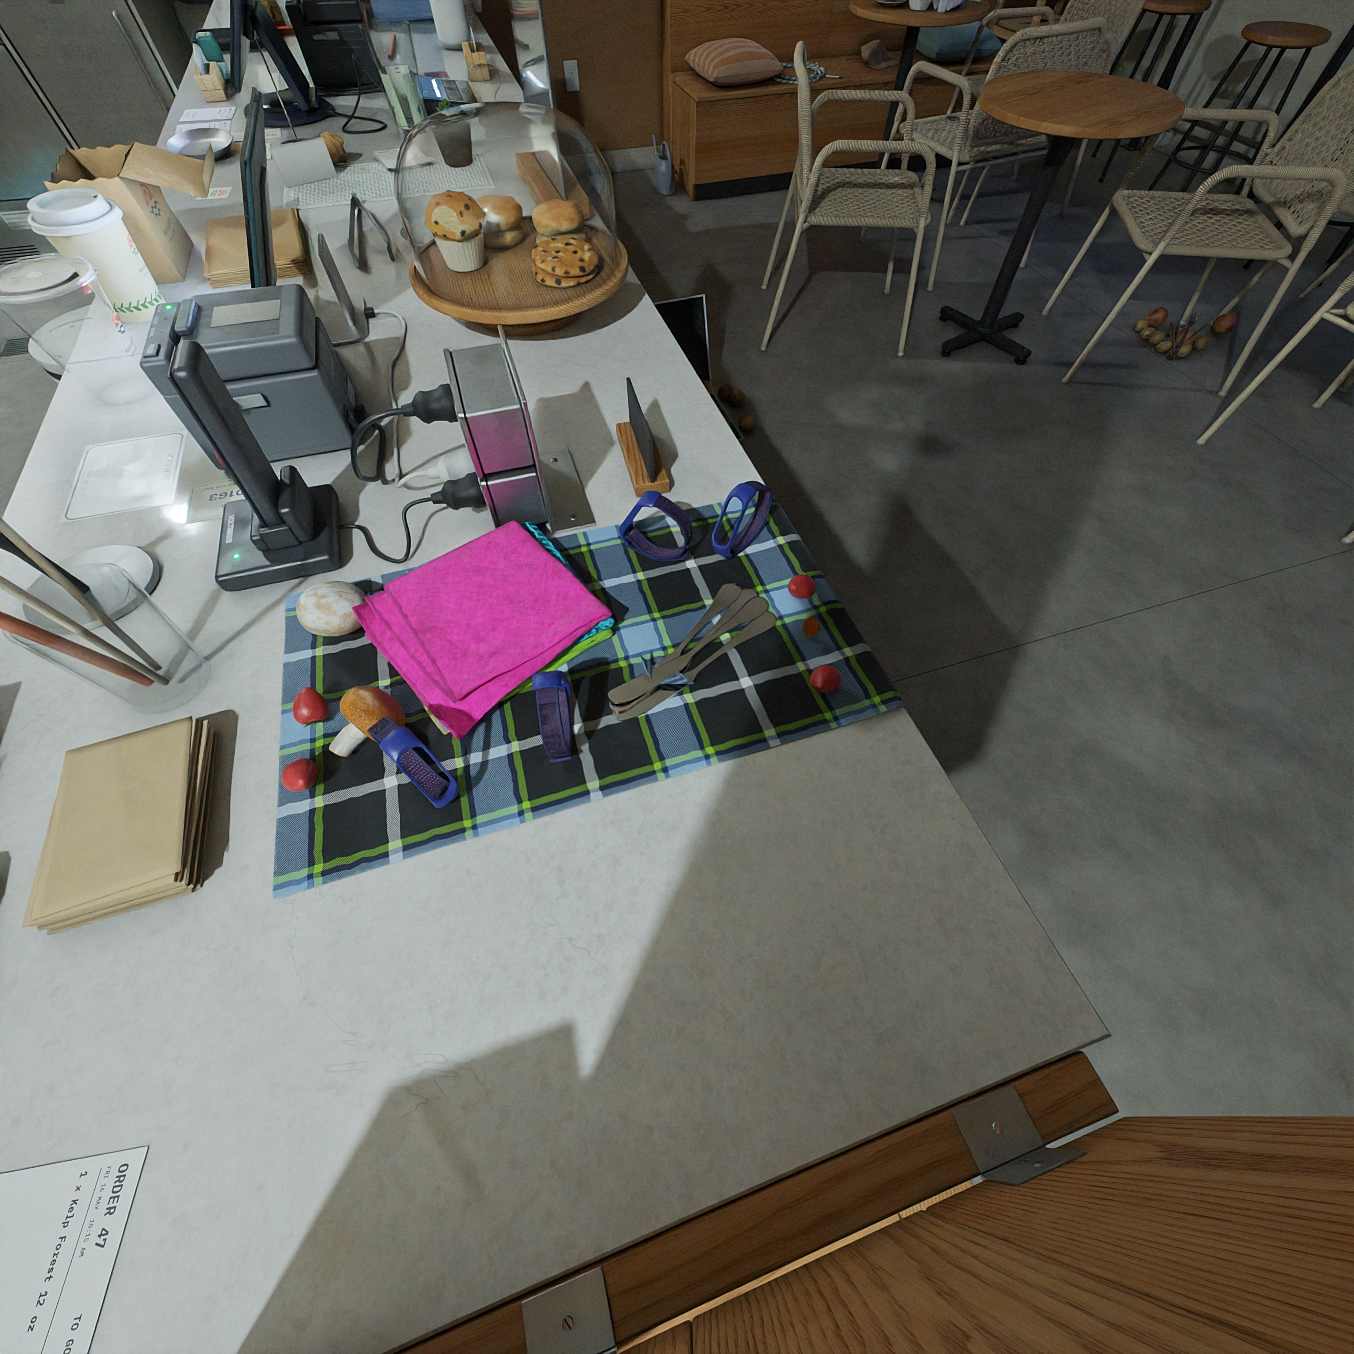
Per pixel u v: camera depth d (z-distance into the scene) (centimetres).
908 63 286.6
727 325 264.6
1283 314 267.6
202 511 61.6
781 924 39.6
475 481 56.8
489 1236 31.2
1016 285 284.3
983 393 235.4
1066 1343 15.7
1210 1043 115.2
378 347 79.3
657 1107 34.2
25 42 229.1
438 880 41.1
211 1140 33.4
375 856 42.0
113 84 242.3
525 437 52.0
